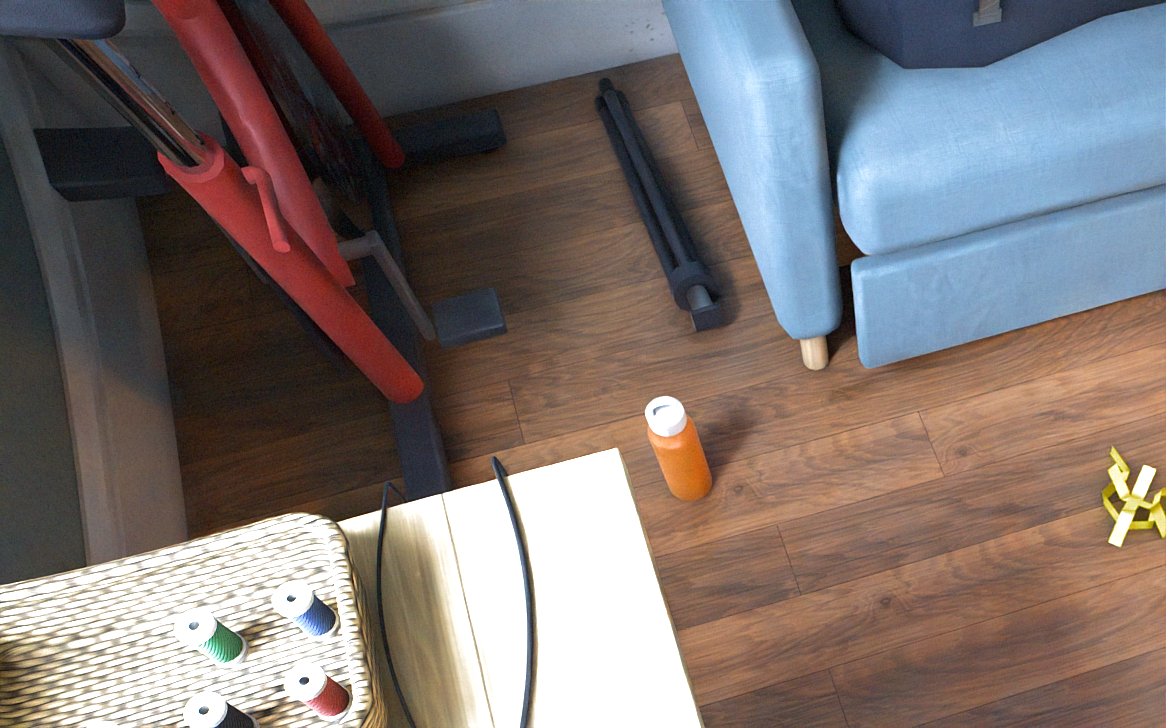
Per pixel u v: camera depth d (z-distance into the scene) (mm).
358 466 1755
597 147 2012
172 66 1868
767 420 1808
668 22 2045
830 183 1506
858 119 1470
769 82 1309
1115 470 1749
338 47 1900
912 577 1710
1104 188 1587
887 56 1509
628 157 1971
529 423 1793
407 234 1928
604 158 2003
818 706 1627
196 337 1838
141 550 1557
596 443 1782
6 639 807
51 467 1462
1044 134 1484
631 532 882
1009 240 1620
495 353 1841
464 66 1992
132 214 1904
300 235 1447
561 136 2020
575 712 825
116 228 1831
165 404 1769
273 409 1791
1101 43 1534
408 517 882
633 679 836
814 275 1603
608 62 2076
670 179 1988
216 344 1834
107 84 1056
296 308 1448
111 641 828
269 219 1171
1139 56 1527
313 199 1448
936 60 1495
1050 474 1785
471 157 1997
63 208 1717
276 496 1732
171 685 817
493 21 1940
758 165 1420
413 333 1767
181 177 1163
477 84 2029
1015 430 1814
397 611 852
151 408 1720
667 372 1836
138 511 1583
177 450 1758
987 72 1508
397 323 1766
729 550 1719
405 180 1973
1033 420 1822
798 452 1787
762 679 1641
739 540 1726
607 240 1934
